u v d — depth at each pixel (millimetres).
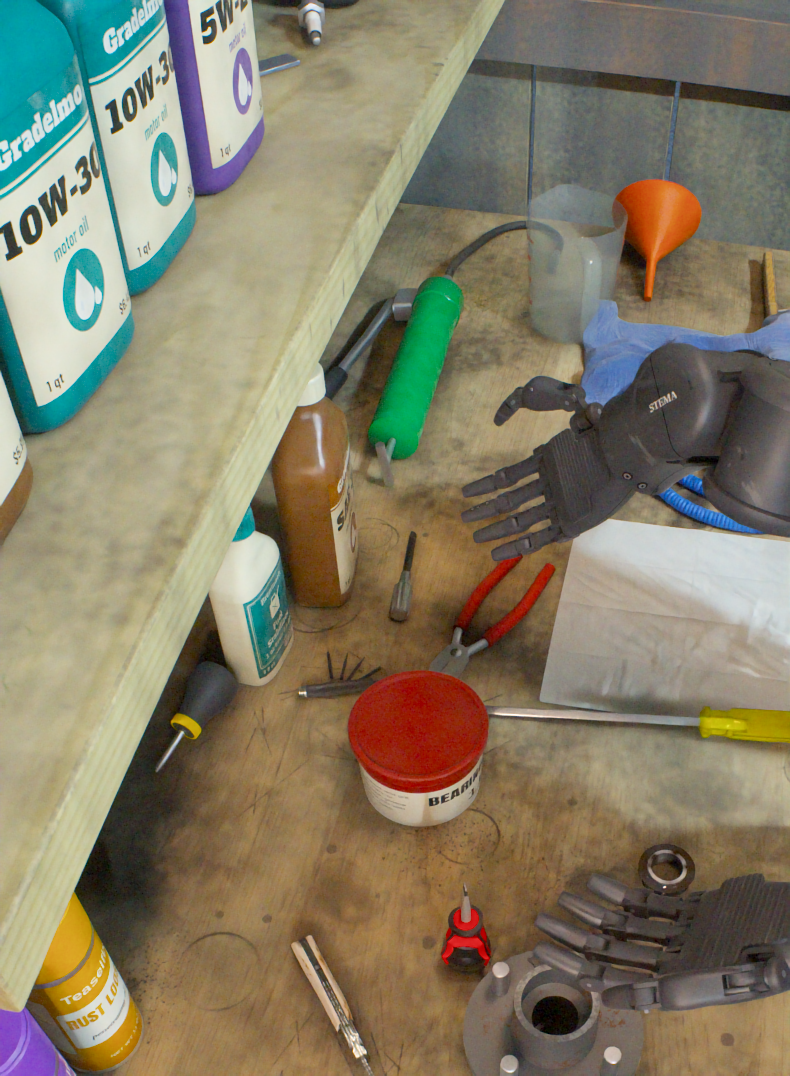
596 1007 810
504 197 1635
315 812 996
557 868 975
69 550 515
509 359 1388
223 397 583
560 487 923
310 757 1029
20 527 522
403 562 1176
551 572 1164
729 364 782
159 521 528
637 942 939
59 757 448
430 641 1115
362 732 954
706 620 1148
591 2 1369
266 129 762
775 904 640
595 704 1078
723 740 1063
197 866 959
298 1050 871
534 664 1105
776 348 1377
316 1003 894
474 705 976
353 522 1118
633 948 686
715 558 1200
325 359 1373
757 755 1055
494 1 966
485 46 1431
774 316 1404
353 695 1072
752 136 1511
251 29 686
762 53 1388
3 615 490
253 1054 867
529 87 1502
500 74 1493
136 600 498
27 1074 667
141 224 606
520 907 952
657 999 661
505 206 1646
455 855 978
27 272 498
